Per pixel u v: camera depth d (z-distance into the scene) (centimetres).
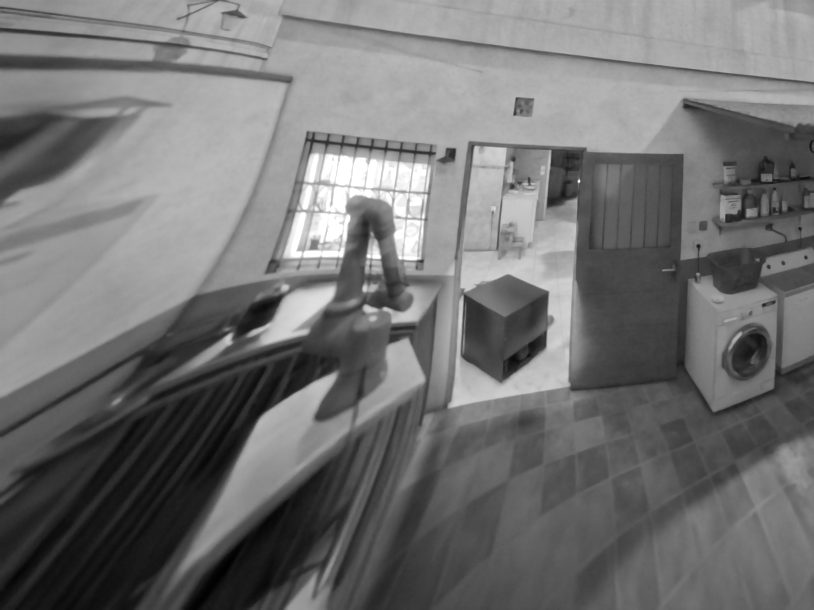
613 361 207.6
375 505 130.4
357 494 114.4
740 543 120.2
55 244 100.4
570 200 790.5
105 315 124.1
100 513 130.8
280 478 86.9
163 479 134.1
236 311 144.5
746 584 113.0
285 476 87.0
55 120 100.1
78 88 105.8
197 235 138.0
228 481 88.8
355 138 191.0
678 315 245.1
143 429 113.2
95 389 129.7
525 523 123.1
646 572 113.4
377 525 99.9
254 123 155.5
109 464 118.1
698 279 243.1
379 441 118.2
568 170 869.6
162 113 120.7
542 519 124.0
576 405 180.9
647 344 217.3
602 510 126.6
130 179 118.0
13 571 104.5
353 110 193.4
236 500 85.4
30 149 97.9
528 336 221.8
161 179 124.2
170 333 137.7
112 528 131.0
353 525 113.6
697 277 243.9
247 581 123.0
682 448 154.1
